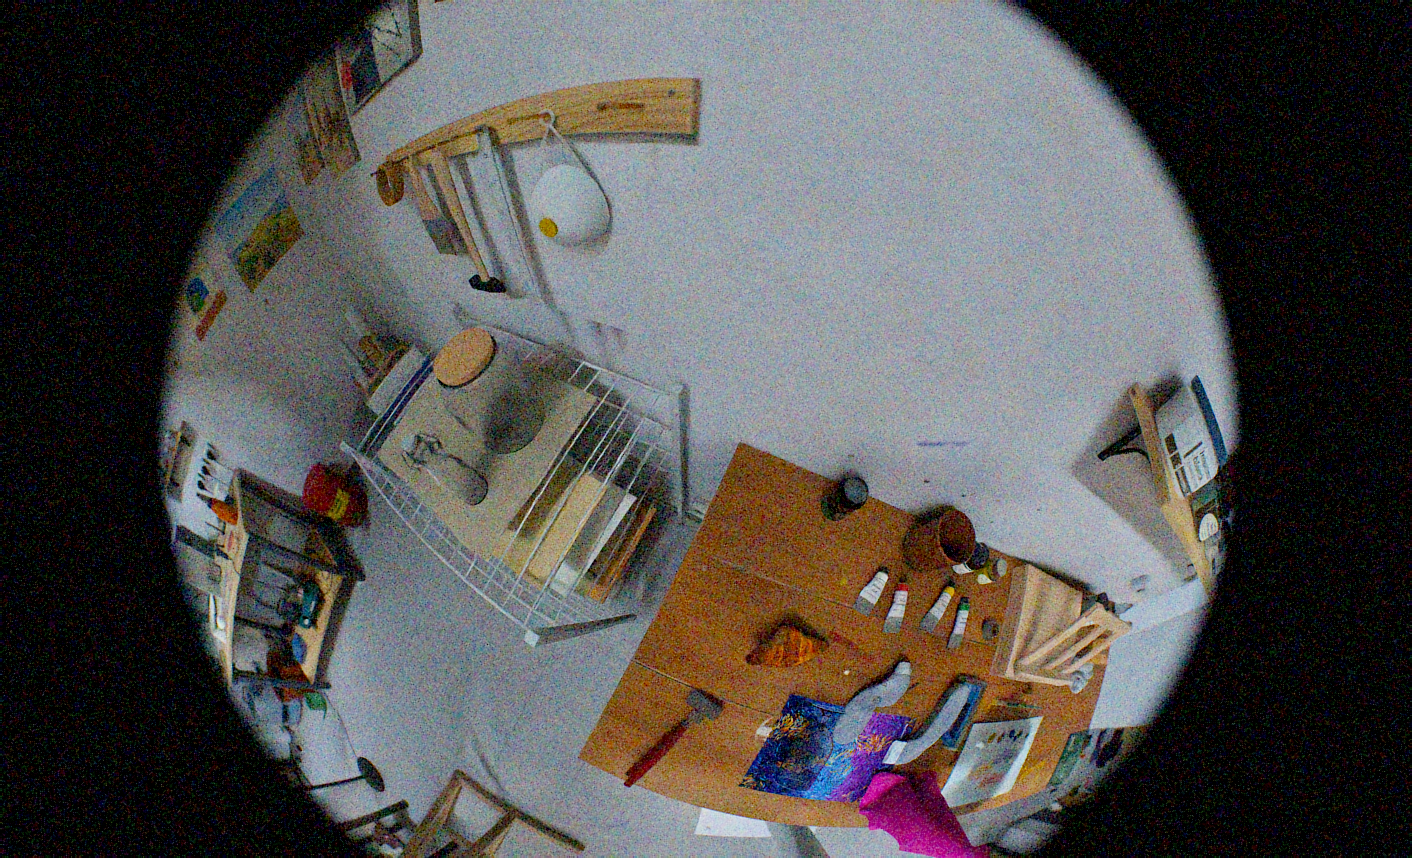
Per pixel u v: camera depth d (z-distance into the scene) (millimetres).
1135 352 127
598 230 352
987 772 263
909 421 420
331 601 833
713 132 223
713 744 396
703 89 186
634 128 226
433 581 1156
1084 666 302
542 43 146
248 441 535
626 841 623
